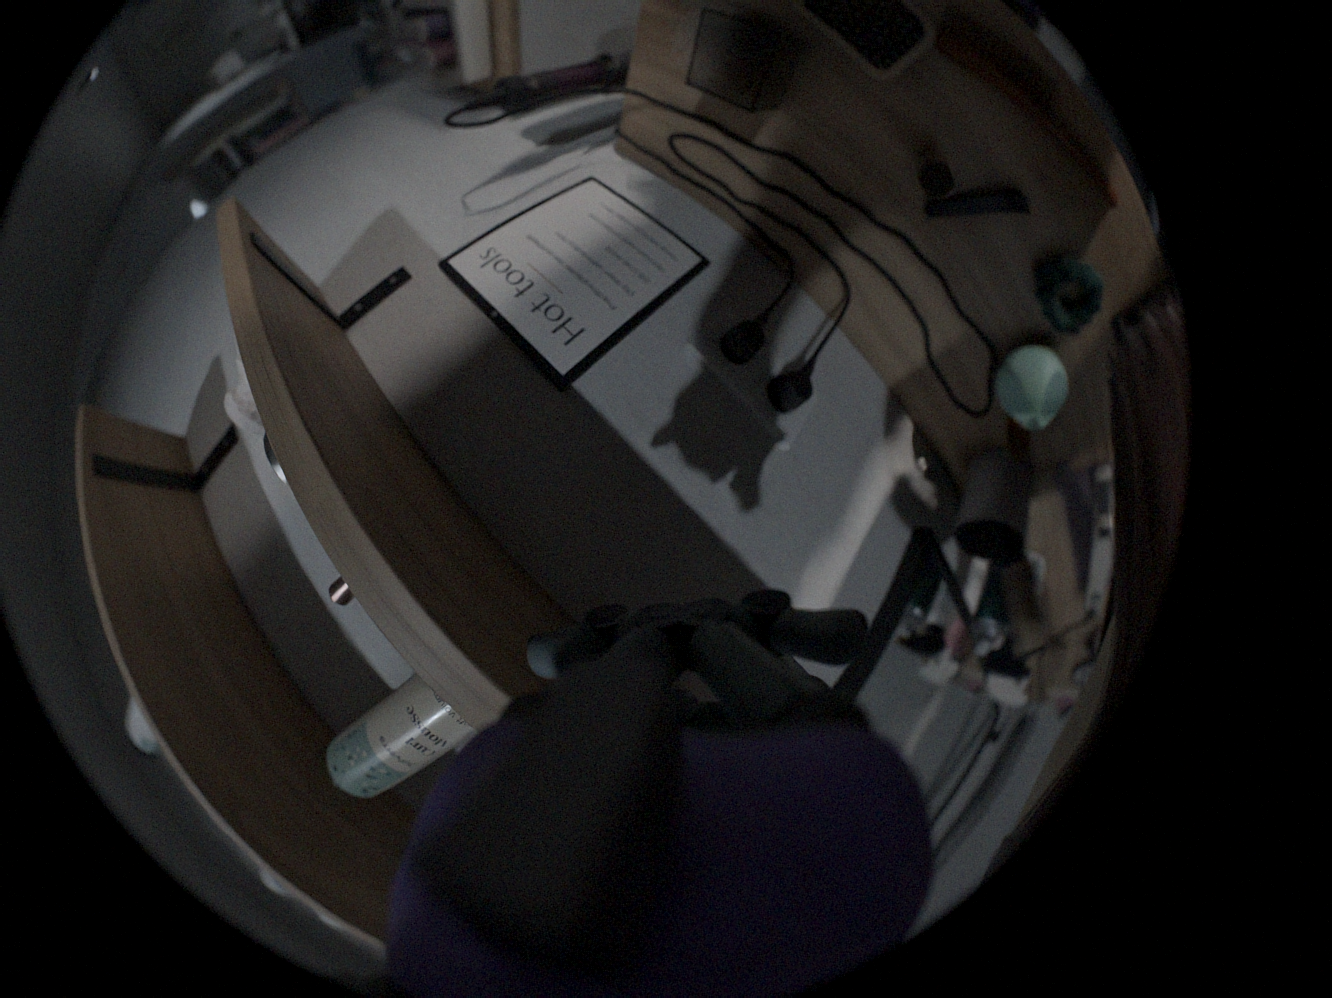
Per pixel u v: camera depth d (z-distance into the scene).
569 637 0.084
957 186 0.120
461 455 0.252
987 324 0.161
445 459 0.250
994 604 0.151
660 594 0.233
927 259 0.187
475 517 0.229
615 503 0.252
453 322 0.287
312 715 0.159
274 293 0.142
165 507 0.150
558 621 0.186
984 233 0.122
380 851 0.083
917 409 0.288
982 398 0.198
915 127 0.118
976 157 0.089
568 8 0.262
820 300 0.328
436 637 0.084
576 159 0.380
